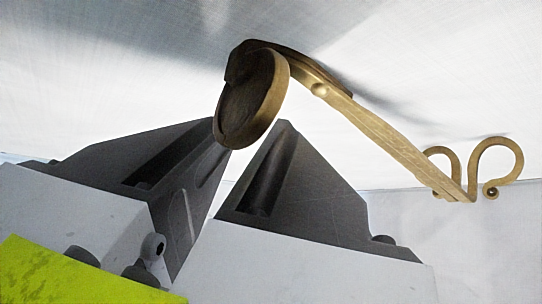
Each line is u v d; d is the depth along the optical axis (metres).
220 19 0.085
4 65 0.113
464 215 0.496
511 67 0.102
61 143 0.276
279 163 0.088
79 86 0.136
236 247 0.051
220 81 0.127
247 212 0.063
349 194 0.070
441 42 0.091
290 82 0.126
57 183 0.060
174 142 0.087
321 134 0.207
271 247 0.051
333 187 0.072
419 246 0.535
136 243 0.056
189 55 0.106
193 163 0.077
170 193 0.067
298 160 0.083
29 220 0.051
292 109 0.159
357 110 0.117
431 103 0.142
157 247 0.059
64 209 0.054
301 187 0.071
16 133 0.241
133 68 0.117
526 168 0.319
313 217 0.061
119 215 0.055
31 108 0.171
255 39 0.090
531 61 0.097
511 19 0.076
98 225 0.052
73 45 0.099
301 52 0.102
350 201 0.068
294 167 0.079
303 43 0.096
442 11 0.077
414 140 0.213
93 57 0.108
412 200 0.563
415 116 0.162
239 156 0.304
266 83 0.073
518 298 0.400
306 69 0.102
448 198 0.185
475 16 0.077
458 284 0.475
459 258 0.485
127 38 0.096
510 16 0.075
